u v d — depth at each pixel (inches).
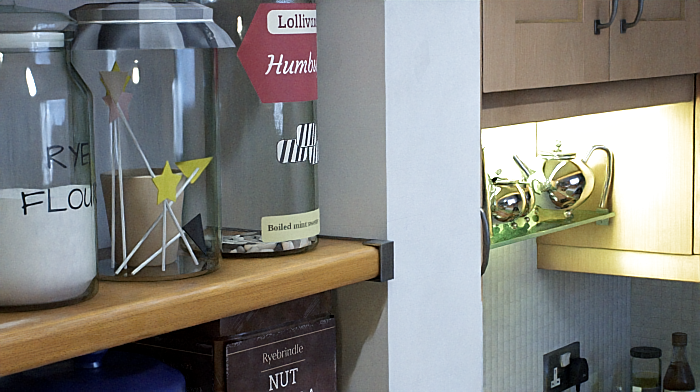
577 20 90.03
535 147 114.80
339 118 56.78
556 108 89.89
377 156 56.01
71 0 54.00
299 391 54.27
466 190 60.79
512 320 112.91
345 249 54.71
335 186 57.19
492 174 109.22
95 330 43.31
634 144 110.16
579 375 119.83
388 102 55.73
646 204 110.11
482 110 82.58
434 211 58.83
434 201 58.79
